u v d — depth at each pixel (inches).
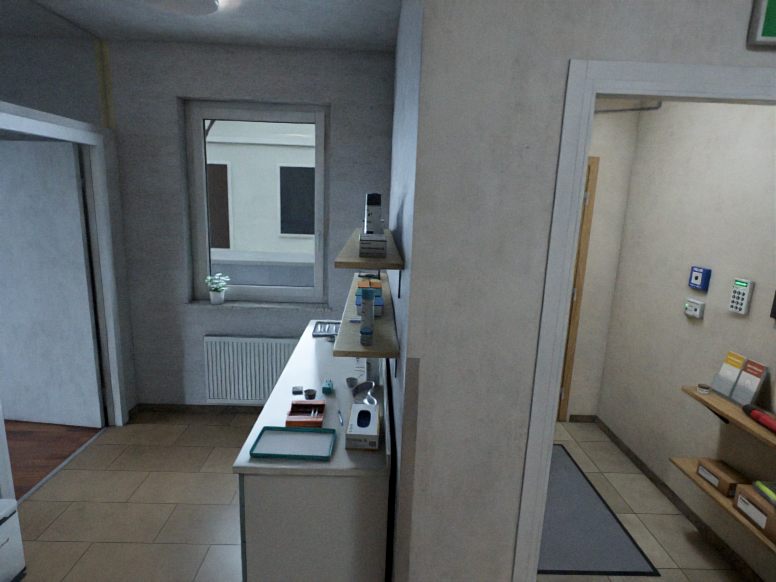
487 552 54.69
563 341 49.05
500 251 47.17
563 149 44.92
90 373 128.50
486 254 47.21
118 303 130.04
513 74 43.64
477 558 54.85
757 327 85.86
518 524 53.74
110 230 124.59
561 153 45.00
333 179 129.48
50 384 130.57
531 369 49.92
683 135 108.40
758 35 42.16
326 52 122.58
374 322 73.93
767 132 85.02
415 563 54.87
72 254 121.69
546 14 42.60
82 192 129.23
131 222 131.16
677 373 107.85
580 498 108.10
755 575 84.13
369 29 107.03
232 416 141.90
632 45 43.26
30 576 81.29
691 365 103.23
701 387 89.28
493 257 47.29
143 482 108.45
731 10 42.76
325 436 66.10
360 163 128.68
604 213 132.58
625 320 130.74
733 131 93.17
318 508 60.27
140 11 101.13
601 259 135.38
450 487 52.80
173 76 123.27
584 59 43.46
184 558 86.49
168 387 141.79
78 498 102.08
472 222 46.51
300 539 61.21
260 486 59.47
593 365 142.31
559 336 48.93
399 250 69.68
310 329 119.03
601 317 139.10
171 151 127.28
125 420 135.32
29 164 117.81
